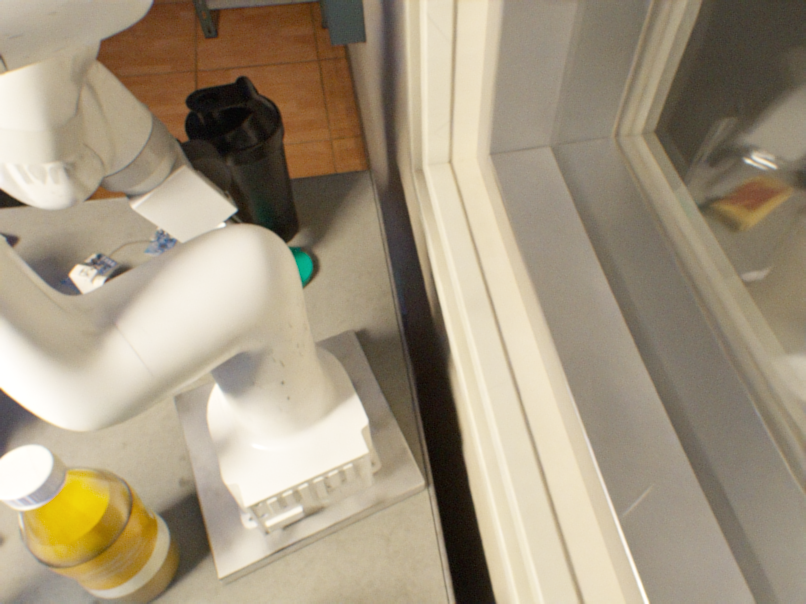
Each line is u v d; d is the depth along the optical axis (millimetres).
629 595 319
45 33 319
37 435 679
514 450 370
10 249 361
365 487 616
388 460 635
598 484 336
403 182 934
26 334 351
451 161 512
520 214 437
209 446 647
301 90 2202
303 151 2031
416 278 955
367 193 872
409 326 1261
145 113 575
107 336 386
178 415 668
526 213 438
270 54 2314
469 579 840
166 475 651
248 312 422
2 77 417
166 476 650
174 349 401
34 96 431
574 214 437
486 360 404
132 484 647
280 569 599
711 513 323
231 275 415
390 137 1044
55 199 522
